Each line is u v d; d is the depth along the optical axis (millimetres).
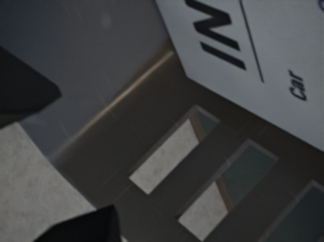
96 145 182
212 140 167
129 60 183
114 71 182
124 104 188
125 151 176
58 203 239
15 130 207
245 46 131
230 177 265
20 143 211
